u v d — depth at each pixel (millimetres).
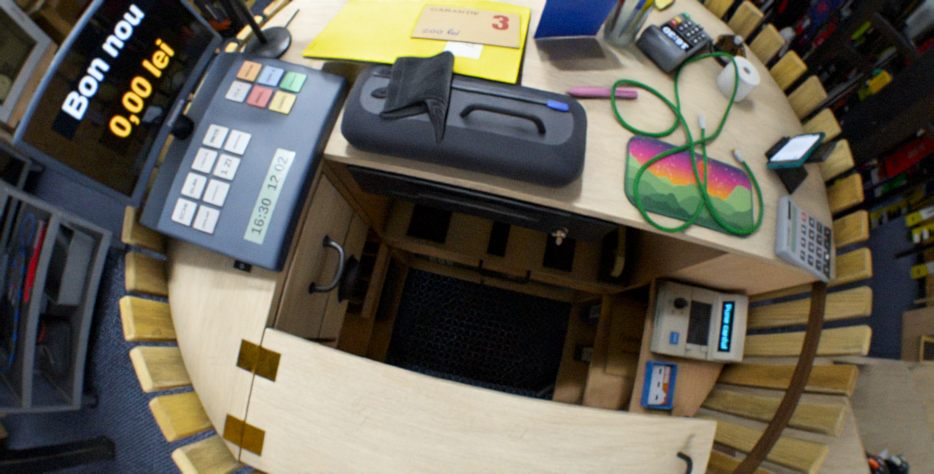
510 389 1362
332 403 406
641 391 667
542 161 424
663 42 501
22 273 868
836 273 447
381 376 416
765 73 556
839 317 413
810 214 475
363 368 419
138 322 355
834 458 495
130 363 1334
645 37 516
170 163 410
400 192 569
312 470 382
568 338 1298
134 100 307
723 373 674
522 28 519
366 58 461
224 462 357
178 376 387
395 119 429
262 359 417
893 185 1032
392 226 902
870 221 1492
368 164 500
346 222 652
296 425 397
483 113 429
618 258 810
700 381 668
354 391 411
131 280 370
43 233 916
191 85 383
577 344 1275
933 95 276
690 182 481
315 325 598
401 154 464
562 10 473
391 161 489
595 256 884
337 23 509
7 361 732
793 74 502
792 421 399
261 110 453
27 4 1093
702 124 501
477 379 1373
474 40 487
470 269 1344
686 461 358
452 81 442
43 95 189
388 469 386
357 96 439
